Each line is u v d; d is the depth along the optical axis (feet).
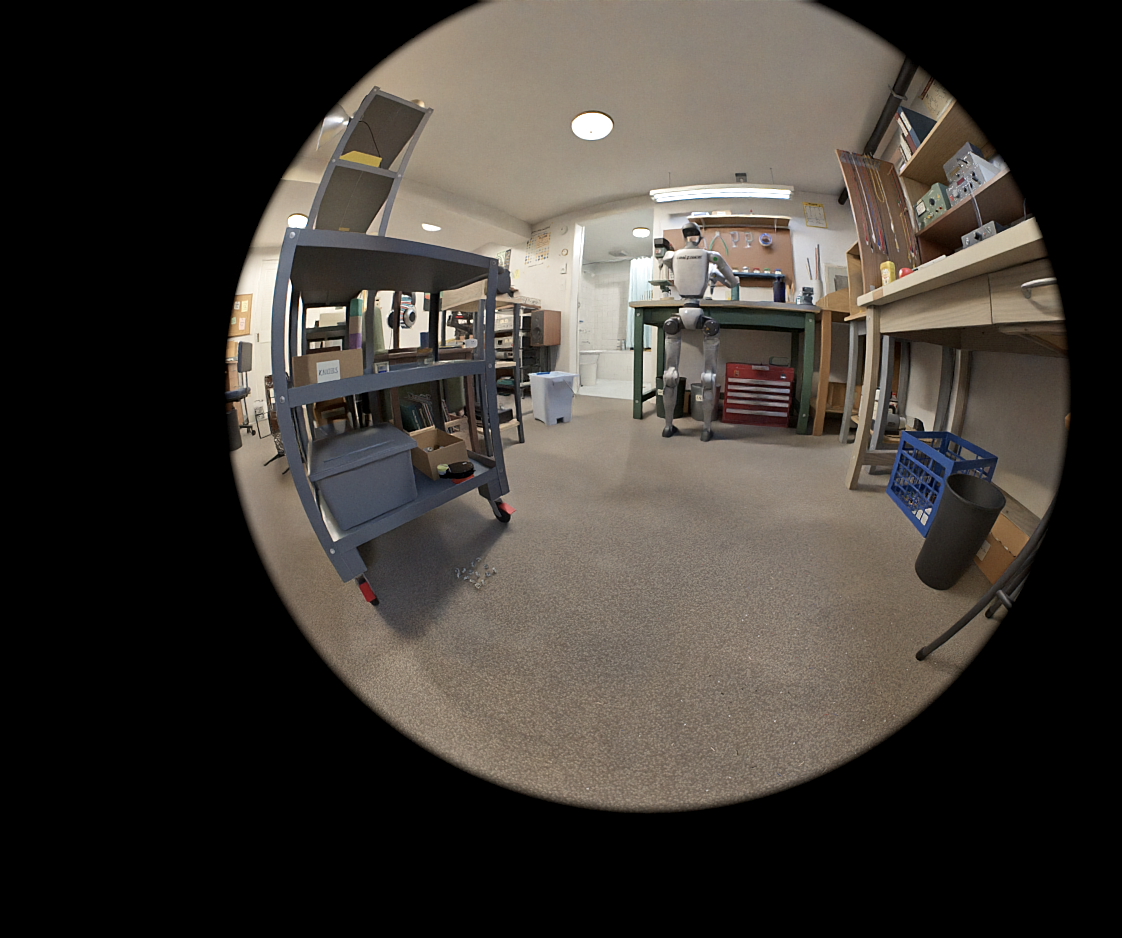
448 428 3.356
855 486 2.838
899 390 4.107
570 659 1.001
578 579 1.758
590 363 12.507
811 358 5.105
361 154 0.854
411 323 2.534
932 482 2.267
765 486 3.299
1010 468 0.879
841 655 0.767
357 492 1.036
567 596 1.558
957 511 0.881
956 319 1.032
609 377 14.070
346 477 0.959
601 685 0.837
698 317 4.870
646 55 1.921
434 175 4.162
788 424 6.202
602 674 0.920
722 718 0.579
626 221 9.796
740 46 1.451
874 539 1.799
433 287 2.217
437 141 2.921
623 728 0.546
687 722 0.582
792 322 5.249
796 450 4.496
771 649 1.015
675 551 2.167
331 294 1.746
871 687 0.412
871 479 3.018
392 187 1.473
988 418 1.465
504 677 0.737
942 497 1.141
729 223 6.866
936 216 1.503
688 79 2.505
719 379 7.800
